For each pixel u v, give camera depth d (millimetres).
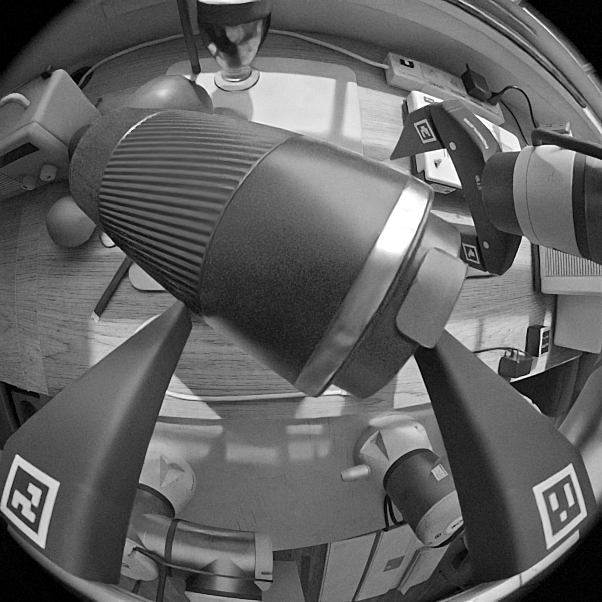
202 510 359
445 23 221
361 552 1182
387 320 66
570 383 625
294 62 292
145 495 247
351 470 345
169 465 328
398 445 334
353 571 1189
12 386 478
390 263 58
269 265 65
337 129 305
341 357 64
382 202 63
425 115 156
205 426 356
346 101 305
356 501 399
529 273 369
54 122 156
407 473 281
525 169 98
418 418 407
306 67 295
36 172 198
